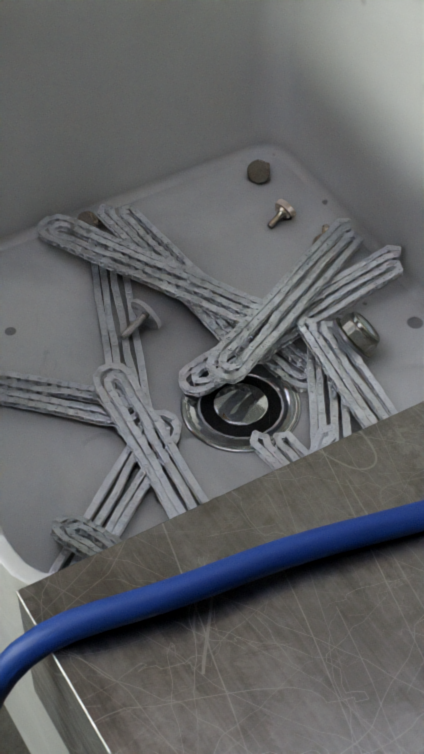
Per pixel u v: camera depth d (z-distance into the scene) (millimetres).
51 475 1009
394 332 1105
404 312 1120
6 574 592
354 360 1065
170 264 1121
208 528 550
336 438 1010
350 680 505
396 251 1131
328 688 503
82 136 1146
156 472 994
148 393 1054
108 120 1150
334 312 1099
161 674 507
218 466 1015
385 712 497
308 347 1078
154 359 1085
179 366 1080
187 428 1039
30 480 1006
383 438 581
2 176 1129
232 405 1049
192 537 547
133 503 982
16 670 513
